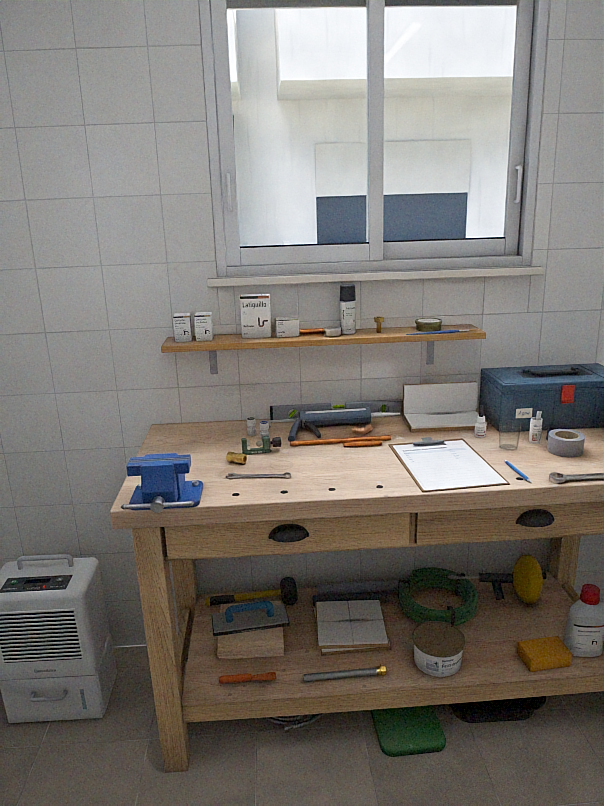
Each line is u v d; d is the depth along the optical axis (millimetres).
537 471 1640
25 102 1774
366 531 1623
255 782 1782
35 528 2184
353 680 1817
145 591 1626
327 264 1970
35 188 1846
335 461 1745
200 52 1762
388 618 2082
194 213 1896
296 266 1966
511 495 1553
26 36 1723
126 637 2344
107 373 2031
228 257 1948
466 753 1851
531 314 2055
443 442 1838
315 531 1614
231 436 1955
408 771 1800
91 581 1952
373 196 1918
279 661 1902
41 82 1761
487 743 1883
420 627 1904
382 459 1748
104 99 1784
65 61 1748
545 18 1790
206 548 1610
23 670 1930
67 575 1940
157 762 1855
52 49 1738
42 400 2045
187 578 2159
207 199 1886
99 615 2019
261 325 1931
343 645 1921
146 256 1926
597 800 1686
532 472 1636
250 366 2052
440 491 1549
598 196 1951
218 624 1967
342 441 1868
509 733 1915
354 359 2066
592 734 1898
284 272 1970
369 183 1907
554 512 1640
